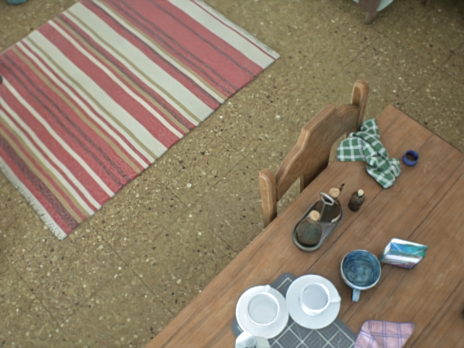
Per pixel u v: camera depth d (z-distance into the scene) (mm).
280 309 1272
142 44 2781
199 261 2140
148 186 2334
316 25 2792
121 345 1981
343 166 1487
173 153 2417
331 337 1243
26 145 2482
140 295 2079
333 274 1326
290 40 2745
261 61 2668
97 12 2932
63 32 2865
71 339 2002
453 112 2454
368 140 1488
